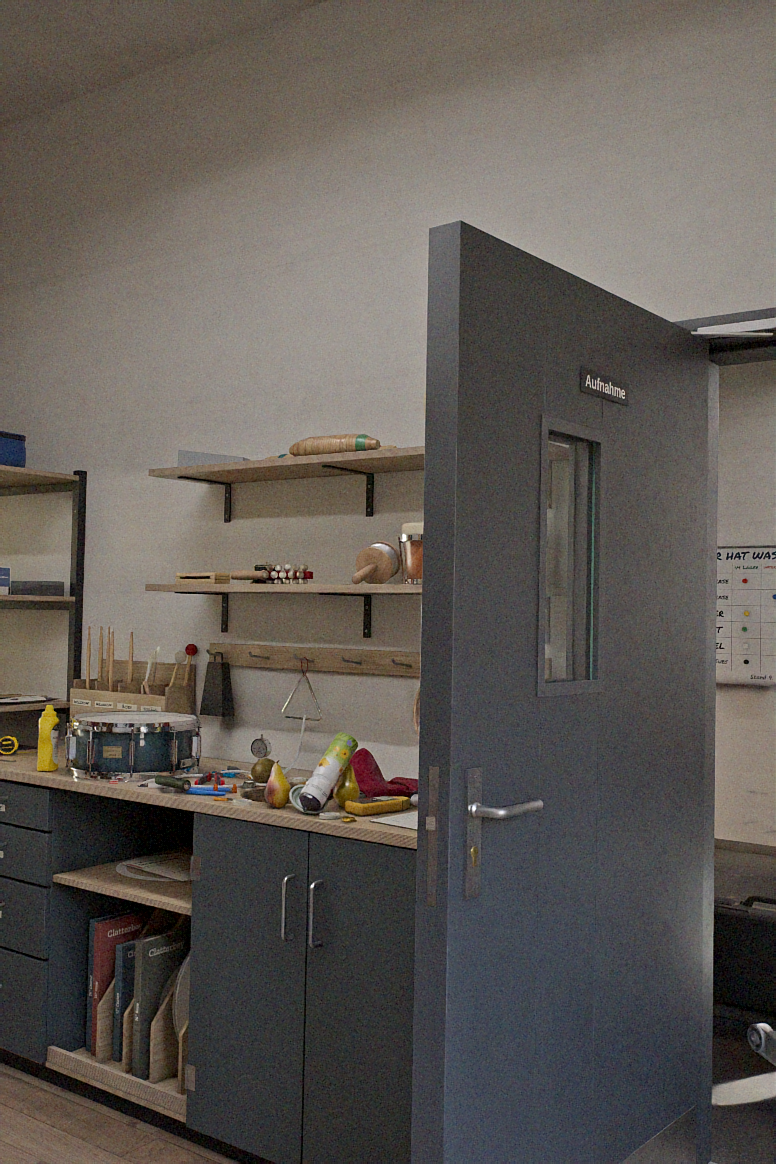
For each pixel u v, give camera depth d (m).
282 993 2.633
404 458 2.973
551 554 2.957
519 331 2.050
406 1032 2.424
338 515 3.384
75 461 4.120
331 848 2.565
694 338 2.632
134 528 3.917
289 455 3.418
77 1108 3.076
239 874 2.728
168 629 3.796
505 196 3.085
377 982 2.474
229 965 2.735
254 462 3.229
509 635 2.017
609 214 2.899
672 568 2.533
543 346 2.113
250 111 3.670
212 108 3.775
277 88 3.603
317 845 2.590
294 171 3.546
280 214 3.573
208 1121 2.755
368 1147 2.470
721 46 2.741
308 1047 2.581
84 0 3.521
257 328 3.612
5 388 4.389
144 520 3.888
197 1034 2.789
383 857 2.479
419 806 1.916
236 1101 2.704
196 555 3.732
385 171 3.333
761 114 2.676
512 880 2.019
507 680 2.011
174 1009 3.048
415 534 2.925
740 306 2.687
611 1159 2.294
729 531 6.771
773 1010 3.700
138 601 3.889
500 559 1.996
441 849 1.882
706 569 2.675
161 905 2.916
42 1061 3.151
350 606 3.343
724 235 2.717
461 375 1.909
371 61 3.381
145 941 3.053
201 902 2.799
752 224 2.678
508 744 2.012
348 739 2.753
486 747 1.958
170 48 3.812
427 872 1.899
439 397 1.924
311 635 3.427
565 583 2.929
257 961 2.683
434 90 3.240
